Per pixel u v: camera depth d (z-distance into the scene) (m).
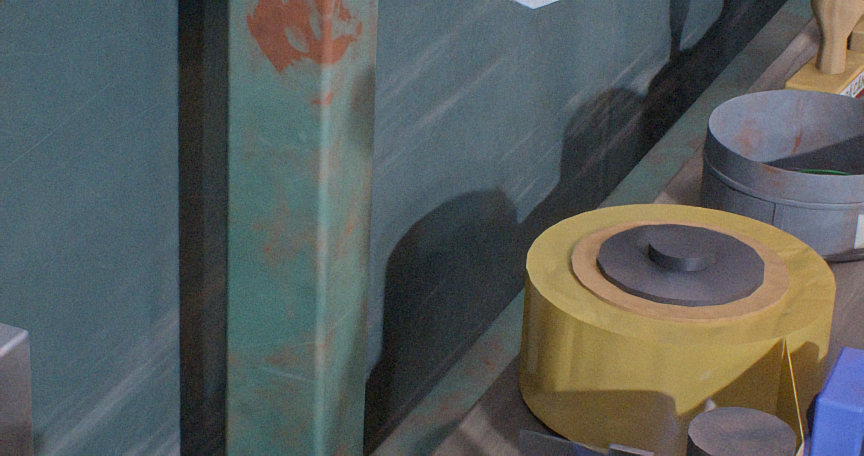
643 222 0.862
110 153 0.697
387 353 0.946
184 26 0.723
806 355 0.805
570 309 0.802
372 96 0.711
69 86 0.667
